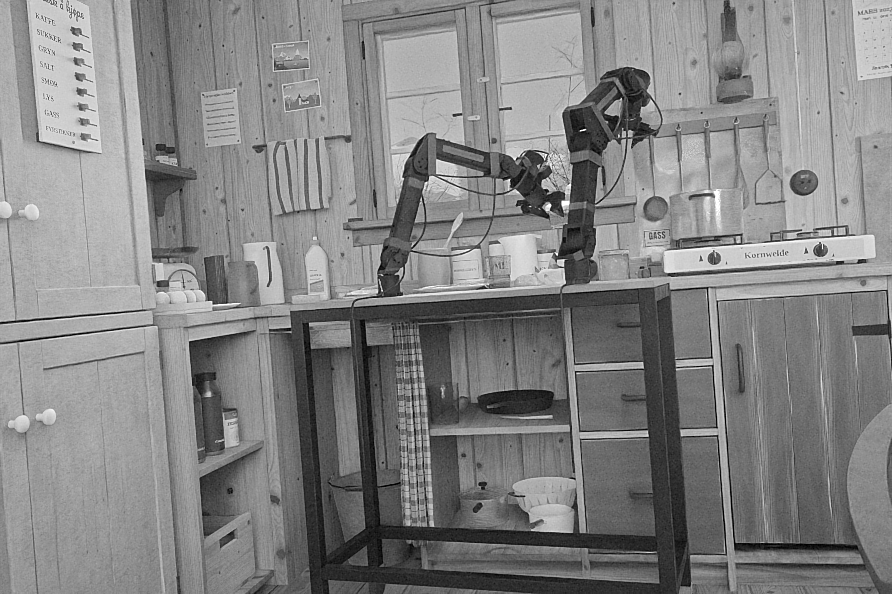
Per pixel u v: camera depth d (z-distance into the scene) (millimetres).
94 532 1870
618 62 2838
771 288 2254
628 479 2358
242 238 3178
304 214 3117
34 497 1688
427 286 2734
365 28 3039
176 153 3238
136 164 2112
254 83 3144
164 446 2148
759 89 2739
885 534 1028
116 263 2014
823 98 2697
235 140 3166
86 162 1930
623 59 2834
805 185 2689
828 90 2702
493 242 2823
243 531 2514
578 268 2015
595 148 2077
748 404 2277
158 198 3041
